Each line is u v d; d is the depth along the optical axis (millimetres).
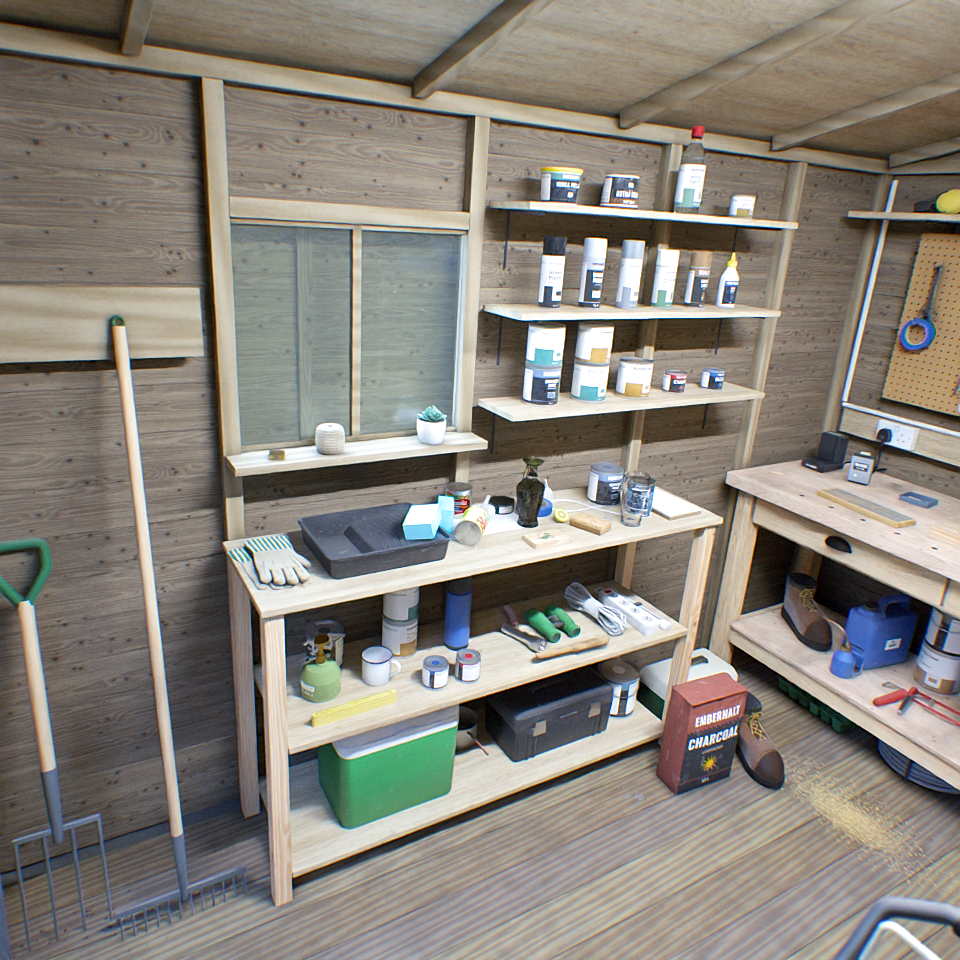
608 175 2102
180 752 2148
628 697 2604
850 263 2943
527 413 2086
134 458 1688
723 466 2953
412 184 1953
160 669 1786
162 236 1699
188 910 1926
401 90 1817
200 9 1428
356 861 2102
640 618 2428
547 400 2158
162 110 1621
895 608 2789
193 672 2088
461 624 2222
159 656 1780
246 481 1986
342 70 1751
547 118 2037
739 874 2142
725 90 2006
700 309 2358
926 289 2723
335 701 1989
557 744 2453
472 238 2040
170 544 1938
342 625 2288
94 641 1920
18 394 1657
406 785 2133
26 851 2011
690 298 2367
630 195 2097
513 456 2410
